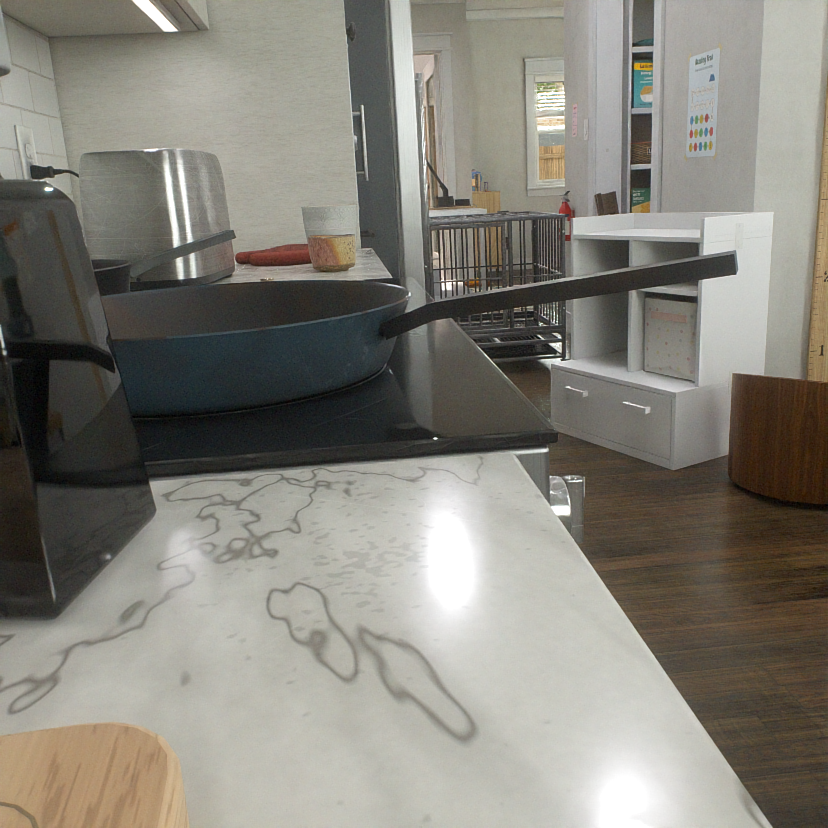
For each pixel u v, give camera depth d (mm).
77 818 134
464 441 381
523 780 169
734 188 3318
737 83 3228
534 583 252
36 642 234
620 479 2947
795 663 1791
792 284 3355
